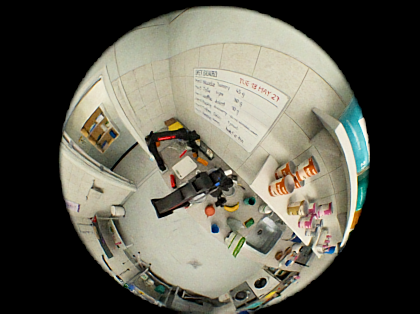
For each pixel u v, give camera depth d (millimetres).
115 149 1205
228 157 797
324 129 91
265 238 631
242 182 808
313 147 180
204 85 400
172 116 1057
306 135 191
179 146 922
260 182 332
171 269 521
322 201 162
